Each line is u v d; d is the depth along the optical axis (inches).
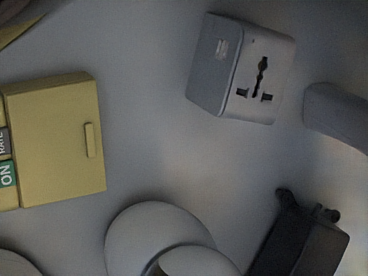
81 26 17.58
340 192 23.10
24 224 19.22
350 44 20.89
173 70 19.05
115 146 19.32
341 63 21.05
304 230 20.83
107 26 17.84
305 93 20.81
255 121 18.21
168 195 20.60
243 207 21.81
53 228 19.61
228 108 17.59
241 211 21.84
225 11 18.90
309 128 21.18
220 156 20.74
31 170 17.56
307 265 20.94
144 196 20.31
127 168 19.73
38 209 19.20
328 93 20.00
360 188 23.39
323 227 20.78
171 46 18.74
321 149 22.07
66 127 17.46
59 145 17.58
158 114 19.42
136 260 17.81
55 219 19.52
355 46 20.99
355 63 21.25
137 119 19.24
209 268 16.55
